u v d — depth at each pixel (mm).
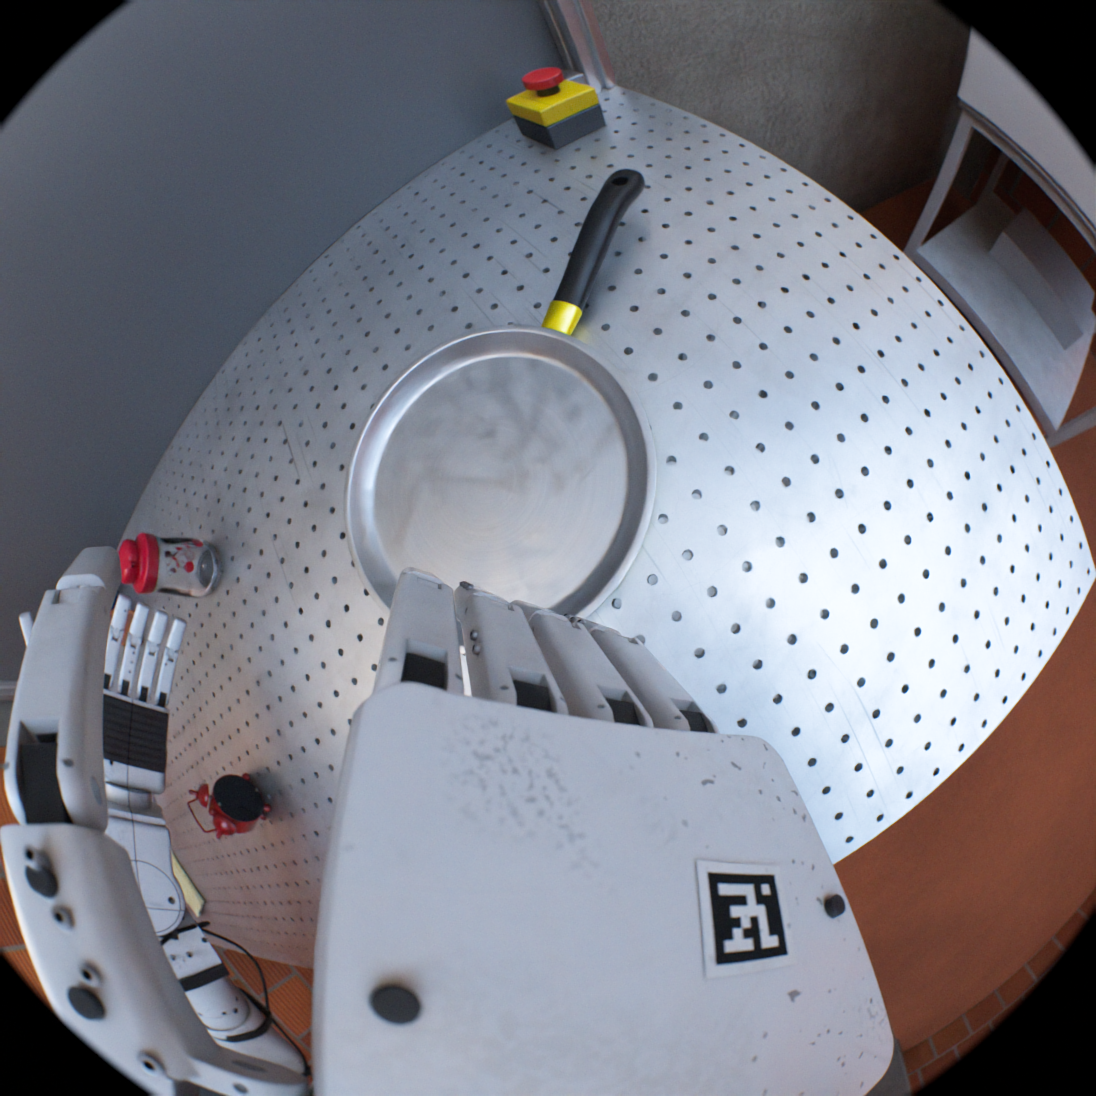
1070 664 462
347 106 236
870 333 206
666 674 105
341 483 323
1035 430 148
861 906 623
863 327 208
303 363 363
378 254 353
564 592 254
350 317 349
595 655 101
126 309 266
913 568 188
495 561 270
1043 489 145
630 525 239
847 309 212
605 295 269
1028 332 449
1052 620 132
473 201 323
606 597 231
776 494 222
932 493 186
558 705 73
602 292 270
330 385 343
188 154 179
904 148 527
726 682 220
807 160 568
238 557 362
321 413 342
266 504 354
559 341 259
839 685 197
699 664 226
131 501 474
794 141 505
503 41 224
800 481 218
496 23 198
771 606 222
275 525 346
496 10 180
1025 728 520
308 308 376
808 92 367
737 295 239
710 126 256
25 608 387
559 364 271
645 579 242
